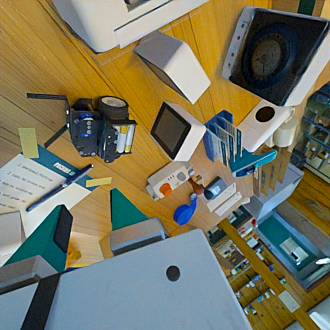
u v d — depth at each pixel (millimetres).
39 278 96
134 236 99
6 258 284
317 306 3864
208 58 319
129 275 82
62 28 202
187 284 75
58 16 194
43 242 112
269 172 713
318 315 3248
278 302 4199
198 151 487
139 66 269
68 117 239
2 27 180
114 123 250
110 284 80
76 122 234
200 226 922
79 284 82
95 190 388
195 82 224
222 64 343
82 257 538
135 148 368
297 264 7178
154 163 428
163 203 574
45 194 324
